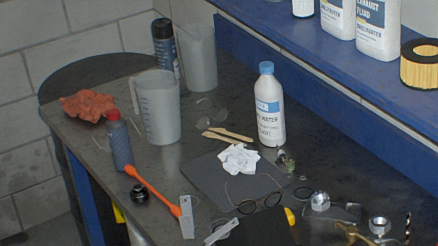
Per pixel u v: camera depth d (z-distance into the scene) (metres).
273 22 1.923
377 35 1.700
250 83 2.532
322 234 1.899
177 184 2.095
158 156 2.209
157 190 2.077
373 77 1.673
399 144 2.046
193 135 2.291
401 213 1.951
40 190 3.340
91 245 2.798
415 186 2.040
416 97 1.596
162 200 2.040
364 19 1.710
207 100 2.455
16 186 3.263
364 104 2.191
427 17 1.828
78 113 2.425
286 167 2.129
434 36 1.832
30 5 2.947
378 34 1.696
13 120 3.120
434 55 1.594
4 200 3.259
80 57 3.167
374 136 2.133
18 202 3.304
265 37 2.535
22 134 3.171
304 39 1.838
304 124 2.313
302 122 2.323
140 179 2.096
